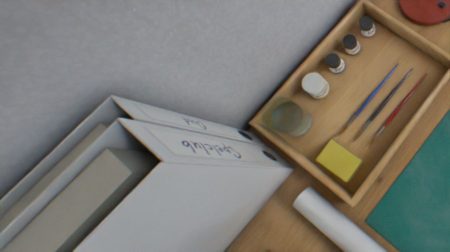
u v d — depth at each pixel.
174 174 0.322
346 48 0.665
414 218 0.600
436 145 0.640
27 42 0.269
